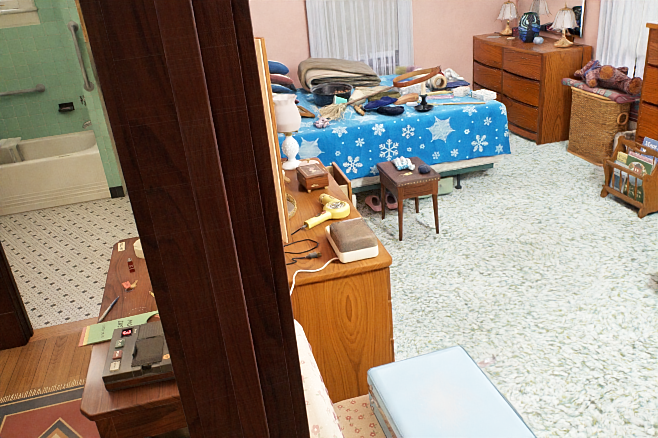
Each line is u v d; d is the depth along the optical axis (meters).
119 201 4.896
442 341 2.835
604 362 2.595
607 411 2.340
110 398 1.499
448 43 6.008
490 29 6.060
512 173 4.681
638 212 3.887
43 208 4.896
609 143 4.527
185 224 0.648
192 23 0.559
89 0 0.548
